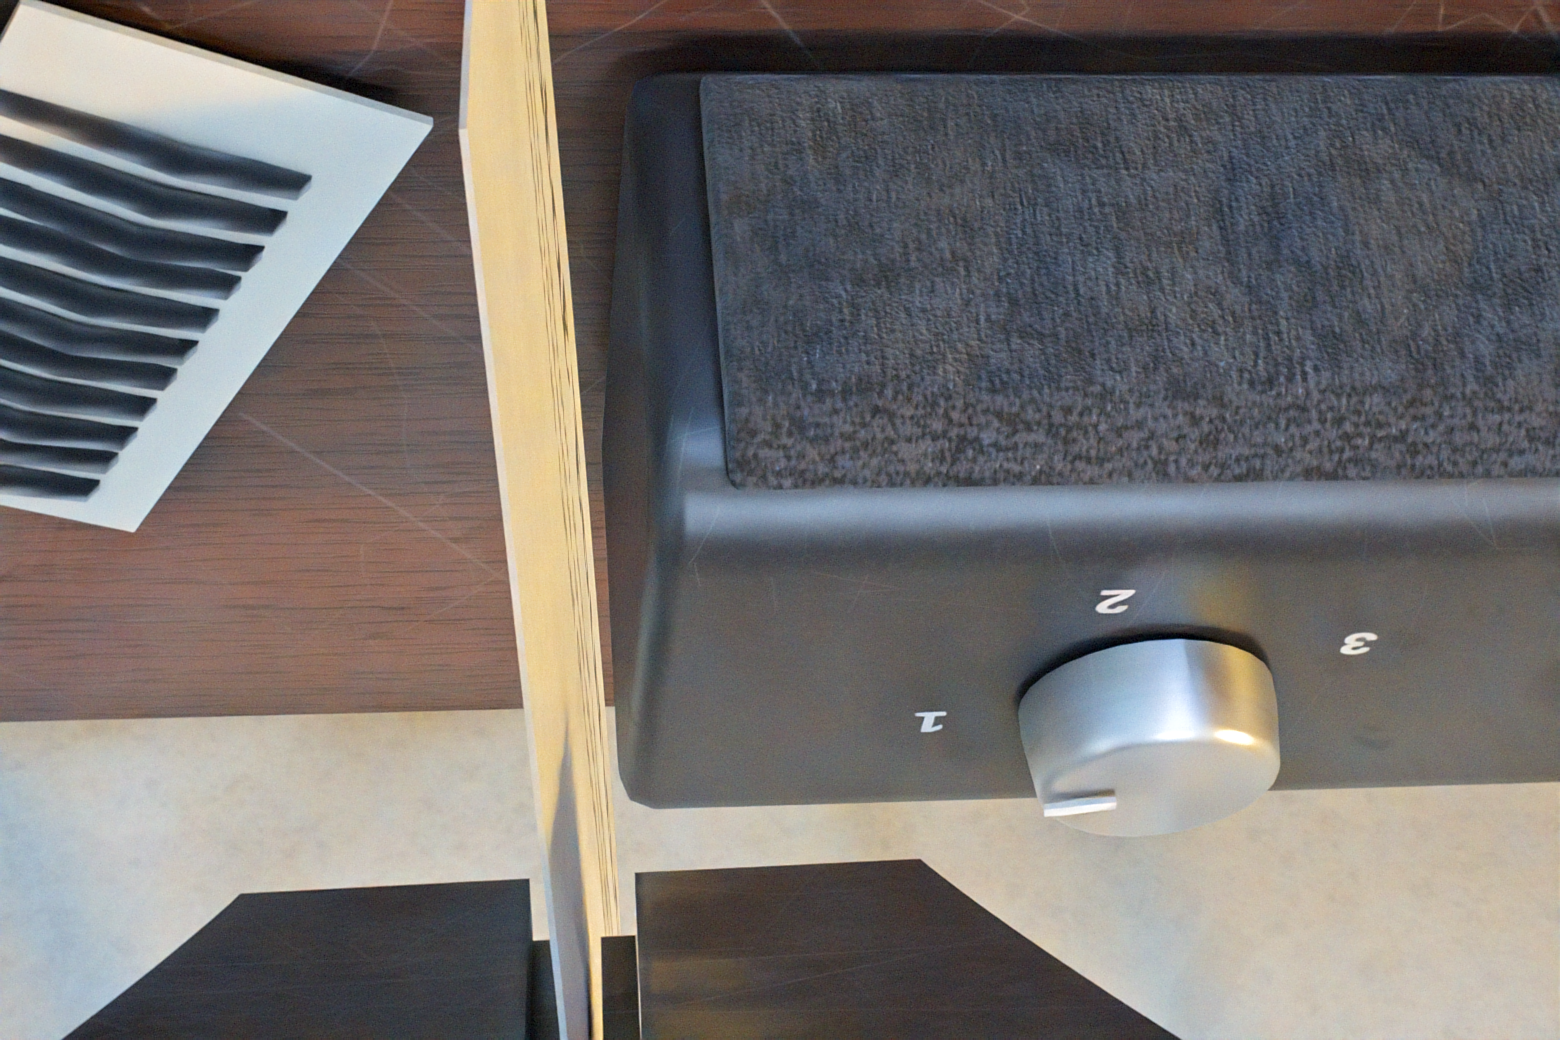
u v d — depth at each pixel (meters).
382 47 0.315
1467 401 0.297
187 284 0.338
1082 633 0.313
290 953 0.075
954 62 0.325
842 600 0.302
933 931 0.076
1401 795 0.490
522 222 0.078
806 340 0.292
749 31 0.318
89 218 0.326
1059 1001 0.072
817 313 0.294
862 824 0.477
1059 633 0.313
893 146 0.307
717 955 0.075
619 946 0.078
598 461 0.395
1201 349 0.296
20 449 0.365
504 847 0.468
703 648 0.310
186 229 0.332
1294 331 0.299
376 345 0.366
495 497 0.401
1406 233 0.307
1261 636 0.317
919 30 0.320
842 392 0.289
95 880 0.458
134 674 0.438
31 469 0.374
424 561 0.415
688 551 0.293
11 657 0.430
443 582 0.421
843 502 0.292
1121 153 0.309
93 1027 0.072
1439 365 0.298
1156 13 0.320
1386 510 0.300
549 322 0.099
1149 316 0.298
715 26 0.316
